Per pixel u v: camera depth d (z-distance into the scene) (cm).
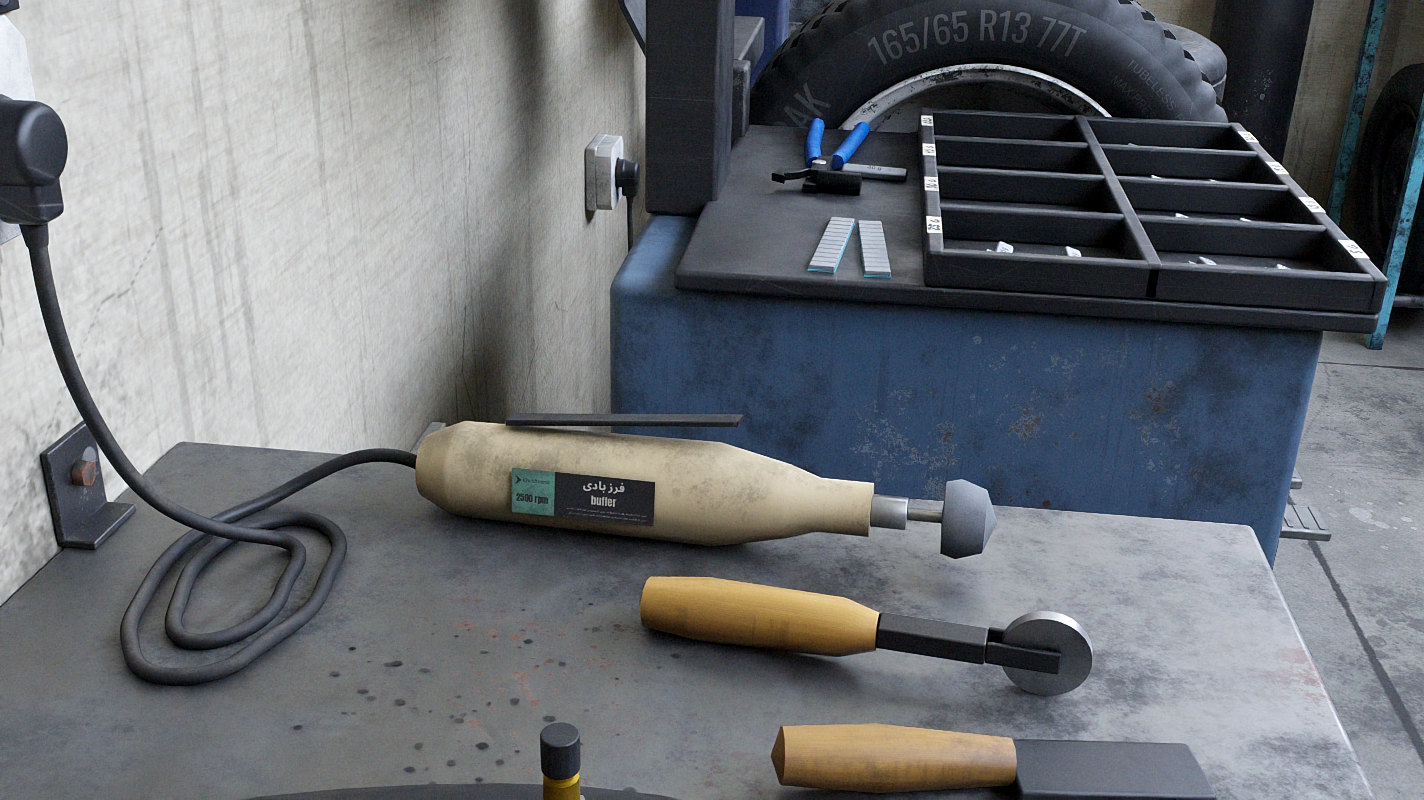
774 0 197.6
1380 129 340.4
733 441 104.0
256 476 73.6
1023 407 100.0
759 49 153.4
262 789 51.4
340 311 100.7
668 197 113.6
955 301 95.8
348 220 101.0
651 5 107.4
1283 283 92.5
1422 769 186.2
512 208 146.9
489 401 143.3
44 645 59.3
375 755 53.3
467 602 63.1
